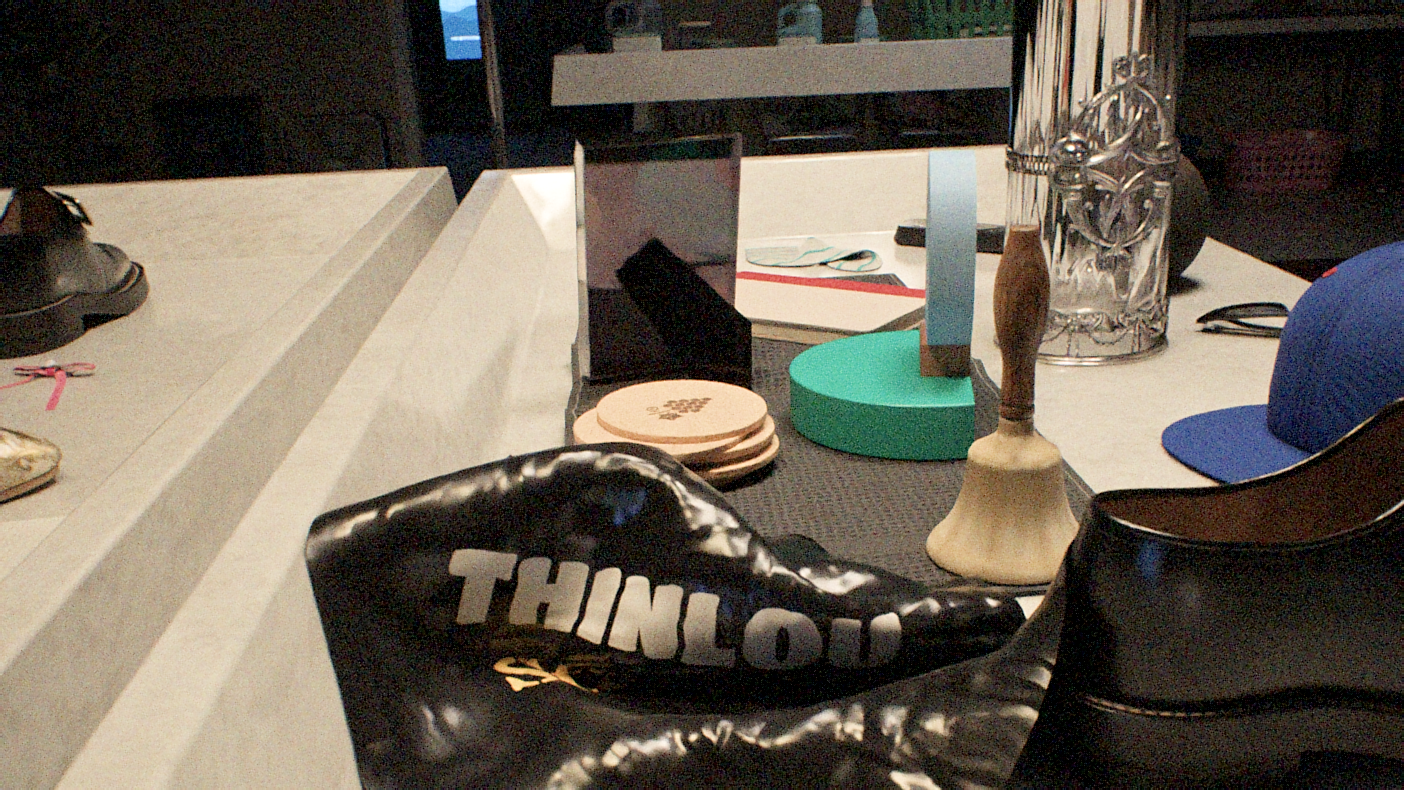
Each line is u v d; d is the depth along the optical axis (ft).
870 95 22.660
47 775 1.414
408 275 3.825
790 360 3.250
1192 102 22.942
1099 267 3.068
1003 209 4.831
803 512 2.339
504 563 1.737
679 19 22.053
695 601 1.704
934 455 2.548
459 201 23.979
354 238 3.599
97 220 4.750
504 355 3.207
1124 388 2.977
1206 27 20.022
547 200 4.719
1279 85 22.895
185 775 1.191
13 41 16.328
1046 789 1.551
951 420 2.521
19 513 2.502
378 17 21.835
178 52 21.907
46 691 1.446
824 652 1.702
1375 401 2.374
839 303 3.546
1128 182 2.989
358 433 2.040
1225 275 3.982
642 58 12.959
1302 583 1.445
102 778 1.161
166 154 22.524
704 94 13.068
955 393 2.576
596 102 13.047
